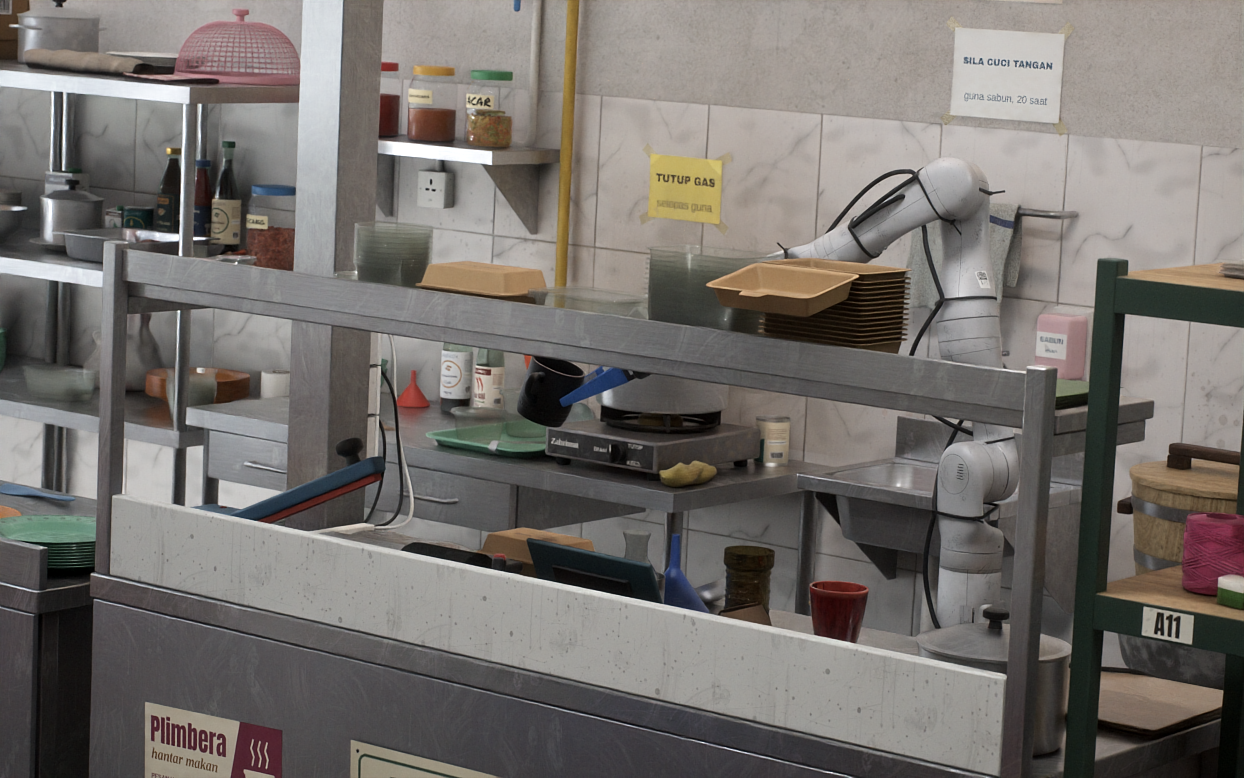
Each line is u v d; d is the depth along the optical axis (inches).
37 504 234.24
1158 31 248.64
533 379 192.51
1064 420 158.26
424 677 183.51
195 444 288.56
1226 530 157.81
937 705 162.16
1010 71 257.11
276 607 190.97
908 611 266.95
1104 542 158.03
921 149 262.93
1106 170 252.36
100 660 200.50
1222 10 245.10
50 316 327.70
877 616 268.93
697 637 171.41
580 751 176.64
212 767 194.83
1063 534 254.10
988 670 163.58
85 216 307.32
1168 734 171.24
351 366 217.89
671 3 277.82
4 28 321.23
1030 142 256.48
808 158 270.00
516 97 289.46
